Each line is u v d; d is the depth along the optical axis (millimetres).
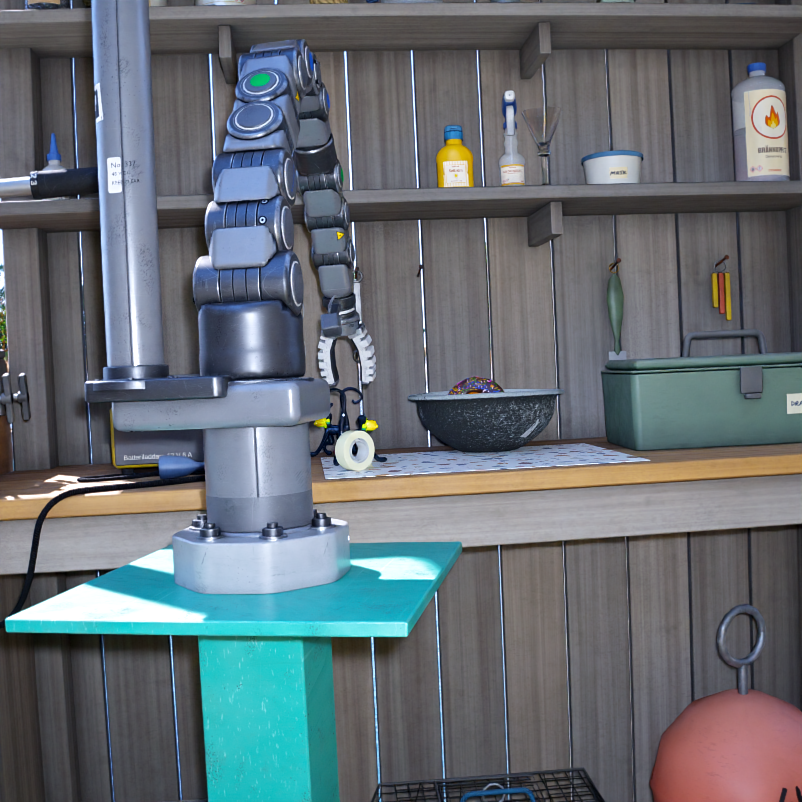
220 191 931
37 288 1622
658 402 1474
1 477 1516
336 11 1548
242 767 902
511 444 1541
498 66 1757
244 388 878
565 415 1785
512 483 1289
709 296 1807
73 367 1693
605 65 1780
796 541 1836
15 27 1515
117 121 884
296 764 892
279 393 872
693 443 1480
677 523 1334
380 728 1763
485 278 1764
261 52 1052
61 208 1493
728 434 1481
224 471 897
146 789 1722
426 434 1759
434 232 1752
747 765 1467
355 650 1755
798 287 1783
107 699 1714
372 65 1734
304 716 889
